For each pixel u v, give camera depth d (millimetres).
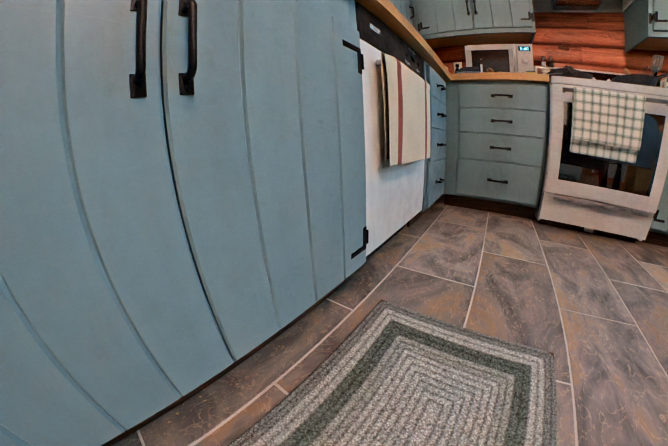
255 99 301
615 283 497
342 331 568
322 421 335
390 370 434
